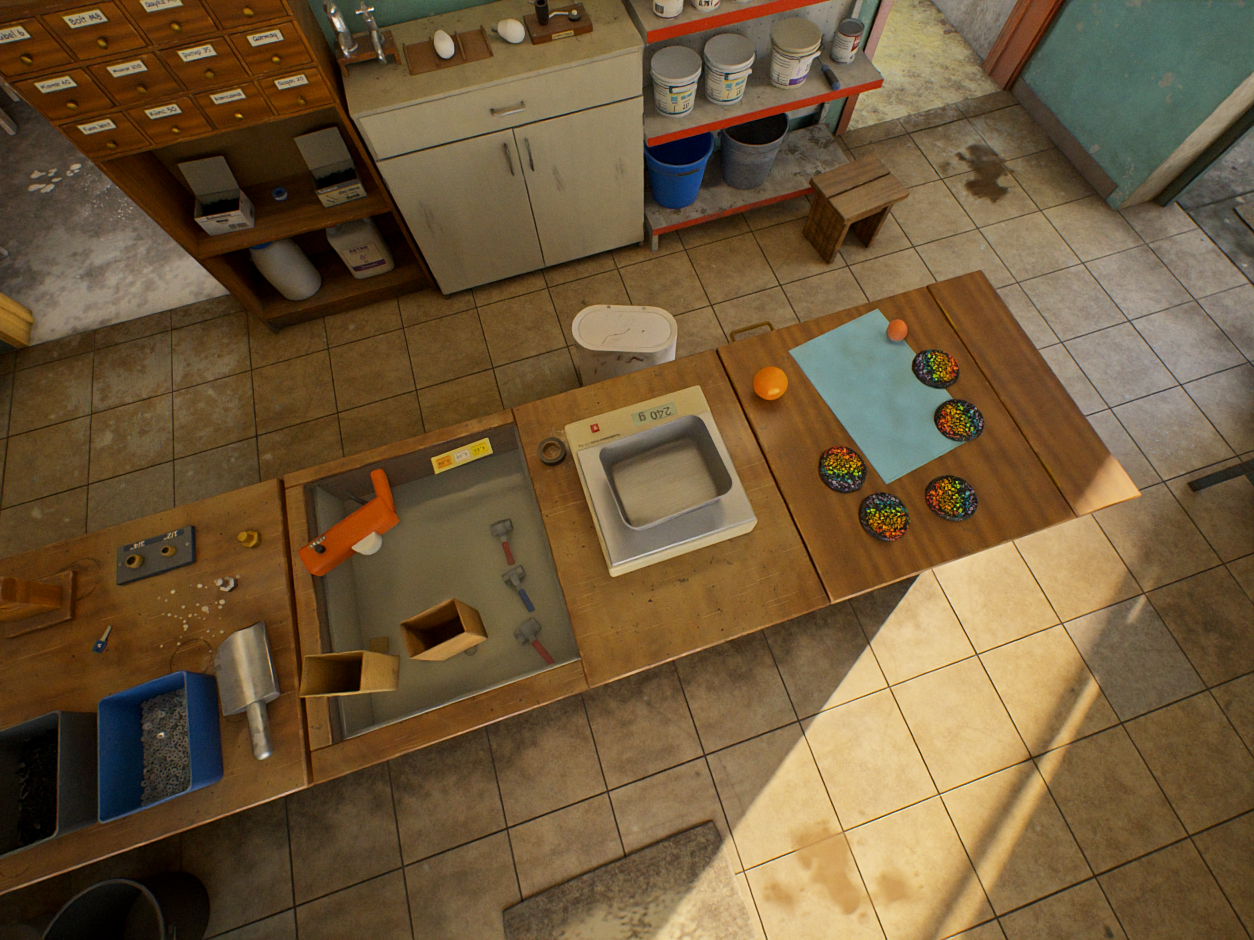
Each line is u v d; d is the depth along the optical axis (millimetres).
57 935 1490
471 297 2481
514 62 1721
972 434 1165
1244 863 1649
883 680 1858
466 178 1960
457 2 1809
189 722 931
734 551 1100
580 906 1642
